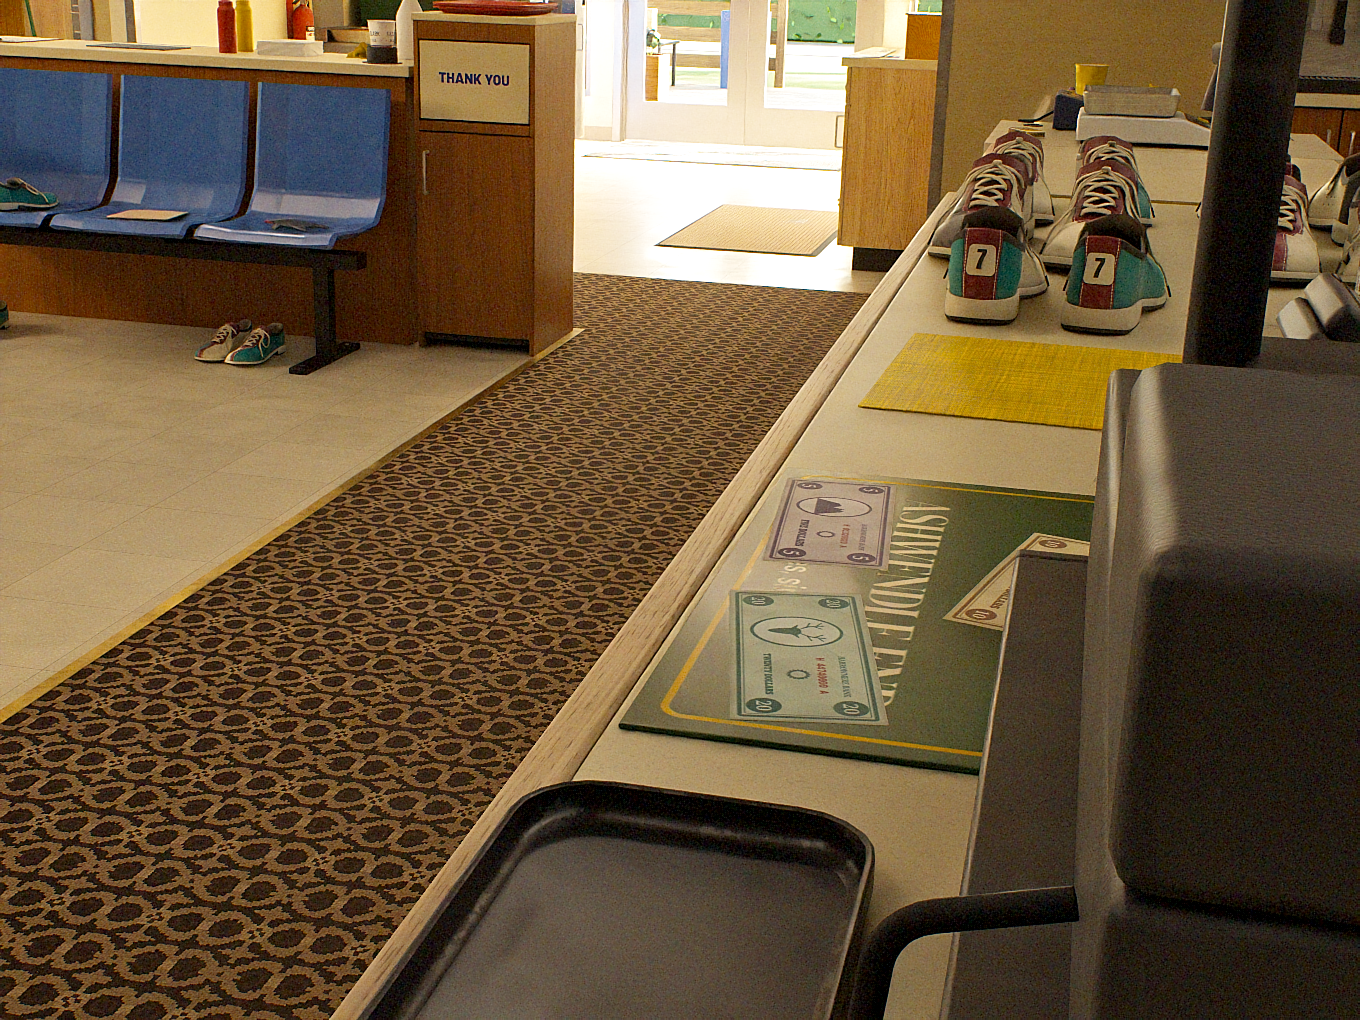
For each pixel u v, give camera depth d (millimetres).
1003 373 1362
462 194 5547
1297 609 226
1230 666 230
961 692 758
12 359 5390
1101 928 249
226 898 2395
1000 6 6514
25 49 5757
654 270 7283
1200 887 241
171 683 3080
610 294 6738
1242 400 309
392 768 2786
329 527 3931
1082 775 406
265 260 5415
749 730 713
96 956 2251
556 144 5667
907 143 7227
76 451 4450
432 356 5615
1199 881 240
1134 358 1428
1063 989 358
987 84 6605
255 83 5622
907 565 915
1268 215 489
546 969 540
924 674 775
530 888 586
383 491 4204
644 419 4934
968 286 1538
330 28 9459
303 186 5539
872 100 7210
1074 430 1206
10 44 5788
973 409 1248
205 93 5581
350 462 4432
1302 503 250
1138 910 245
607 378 5398
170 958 2251
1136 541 253
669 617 841
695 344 5913
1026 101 6590
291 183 5547
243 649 3237
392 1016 508
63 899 2382
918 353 1422
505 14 5391
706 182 10190
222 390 5102
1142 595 234
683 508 4147
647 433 4790
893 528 975
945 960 559
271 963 2246
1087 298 1512
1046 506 1024
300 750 2839
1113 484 448
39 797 2660
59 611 3393
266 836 2563
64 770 2748
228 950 2272
